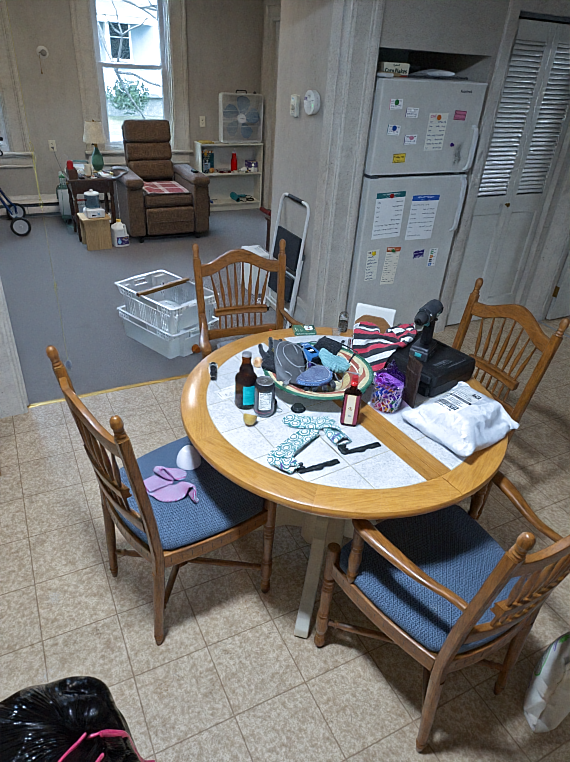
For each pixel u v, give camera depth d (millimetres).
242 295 2583
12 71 5301
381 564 1571
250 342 2133
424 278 3706
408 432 1681
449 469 1539
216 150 6560
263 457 1536
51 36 5323
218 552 2188
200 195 5480
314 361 1894
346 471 1505
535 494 2600
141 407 3023
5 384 2786
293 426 1660
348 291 3554
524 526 2414
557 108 3602
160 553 1589
